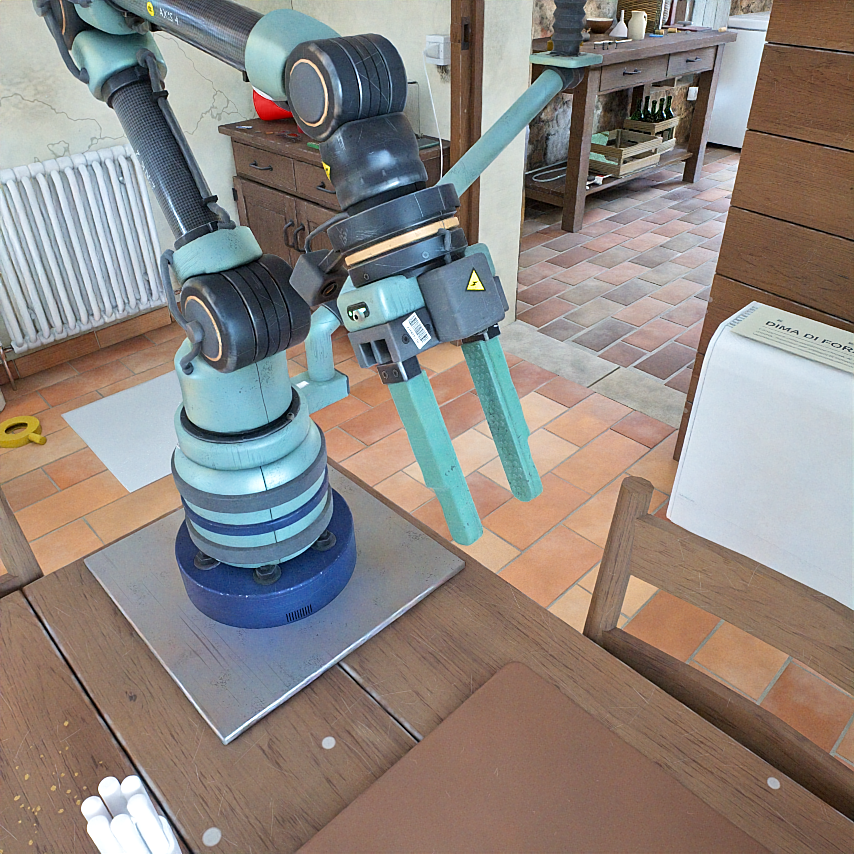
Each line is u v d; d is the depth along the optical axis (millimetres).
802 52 1401
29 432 2209
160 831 444
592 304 2977
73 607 693
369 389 2447
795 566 1571
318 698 608
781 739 571
